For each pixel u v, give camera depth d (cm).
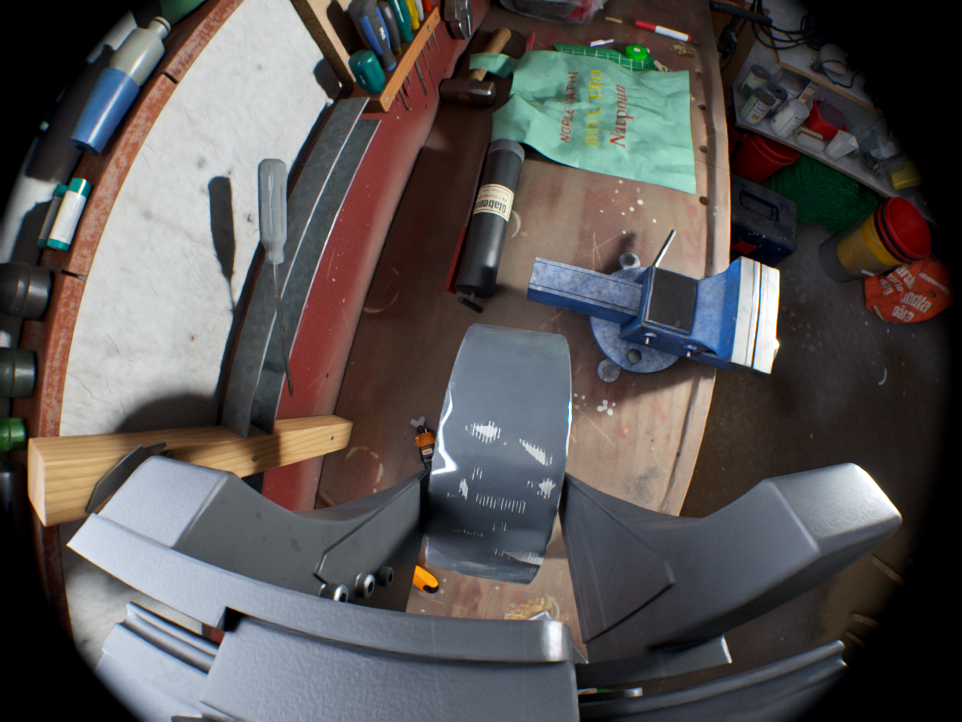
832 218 102.6
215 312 25.9
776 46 58.3
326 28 22.5
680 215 43.2
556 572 41.1
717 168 42.7
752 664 95.1
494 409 12.1
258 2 16.4
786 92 74.5
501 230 42.9
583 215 45.8
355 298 47.2
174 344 22.2
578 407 43.3
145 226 16.9
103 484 12.9
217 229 23.5
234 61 17.7
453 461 11.6
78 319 13.7
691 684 100.0
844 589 89.8
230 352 29.0
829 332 107.5
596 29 49.4
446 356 47.0
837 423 102.6
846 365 104.1
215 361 27.2
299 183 28.5
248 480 30.0
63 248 11.1
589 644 7.8
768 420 110.7
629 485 40.9
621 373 42.7
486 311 46.7
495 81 51.3
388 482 46.5
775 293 26.4
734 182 92.7
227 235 24.8
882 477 92.9
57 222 10.5
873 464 95.2
